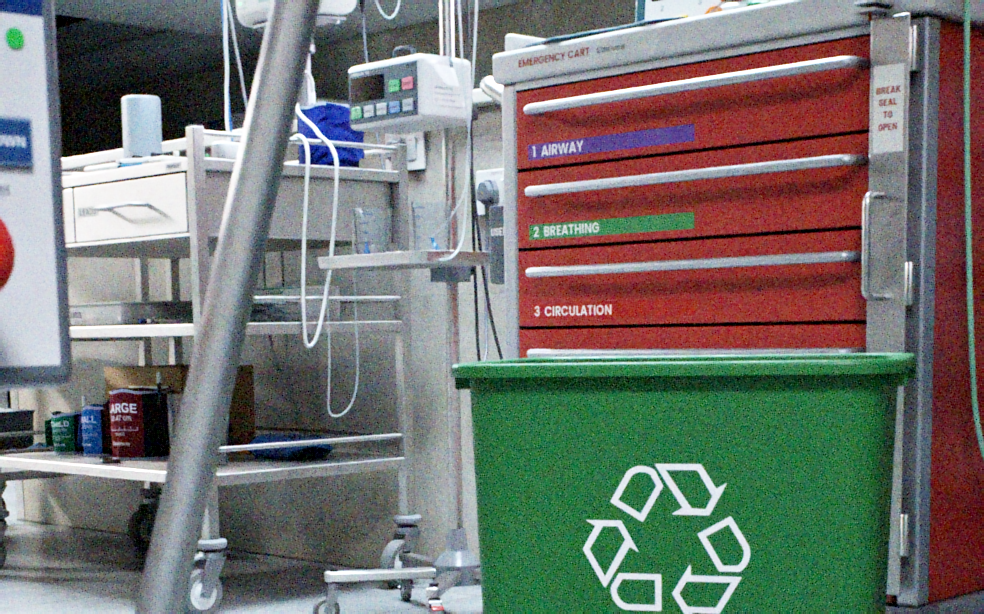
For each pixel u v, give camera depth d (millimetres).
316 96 10797
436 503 3467
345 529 3693
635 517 1436
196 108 11761
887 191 1932
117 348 4288
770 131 2061
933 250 1943
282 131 649
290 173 3104
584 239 2301
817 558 1394
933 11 1887
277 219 3120
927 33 1897
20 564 3835
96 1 9187
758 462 1395
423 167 3375
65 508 4565
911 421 1964
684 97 2151
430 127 2832
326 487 3726
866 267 1925
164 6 9363
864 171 1971
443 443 3431
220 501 4029
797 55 2021
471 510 3392
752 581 1414
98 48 11514
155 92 12105
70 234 3280
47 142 684
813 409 1373
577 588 1463
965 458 2051
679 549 1429
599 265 2237
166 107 12025
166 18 9720
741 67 2082
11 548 4128
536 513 1463
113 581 3543
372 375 3571
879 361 1347
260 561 3810
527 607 1481
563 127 2307
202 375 650
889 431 1472
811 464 1381
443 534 3461
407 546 3376
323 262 2882
